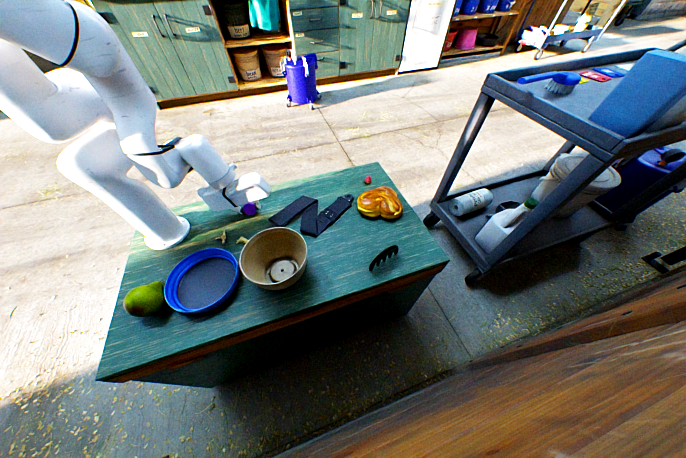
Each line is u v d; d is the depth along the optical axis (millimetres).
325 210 756
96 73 361
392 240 696
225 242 696
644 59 505
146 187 587
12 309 1125
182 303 579
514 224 937
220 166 598
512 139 2017
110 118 501
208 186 662
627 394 174
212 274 624
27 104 376
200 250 639
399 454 259
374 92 2647
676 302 308
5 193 1642
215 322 552
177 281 607
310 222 723
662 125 570
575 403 197
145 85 461
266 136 2082
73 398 904
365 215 744
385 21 2461
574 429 158
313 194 823
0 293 1177
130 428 848
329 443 550
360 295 627
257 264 605
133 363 500
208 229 728
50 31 309
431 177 1711
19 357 995
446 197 1277
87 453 807
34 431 845
